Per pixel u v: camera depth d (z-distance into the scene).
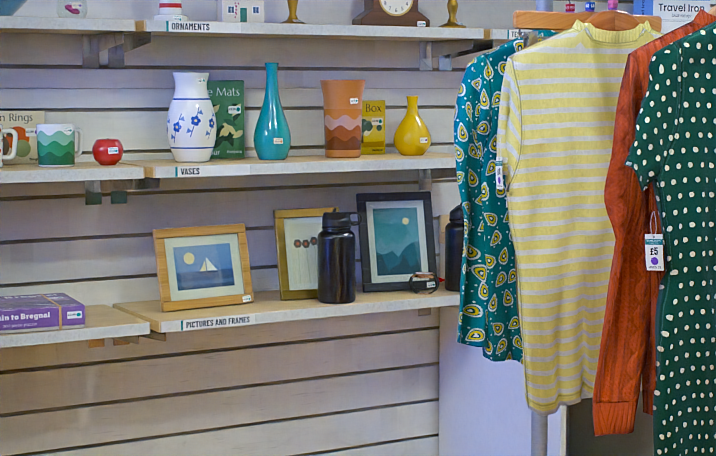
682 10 3.884
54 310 2.912
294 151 3.496
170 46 3.304
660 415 2.086
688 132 2.055
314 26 3.223
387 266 3.478
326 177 3.548
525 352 2.394
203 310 3.179
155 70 3.290
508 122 2.346
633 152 2.018
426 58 3.662
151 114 3.294
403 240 3.501
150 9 3.271
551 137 2.375
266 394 3.514
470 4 3.726
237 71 3.398
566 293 2.427
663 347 2.074
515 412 3.473
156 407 3.365
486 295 2.487
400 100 3.641
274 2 3.432
